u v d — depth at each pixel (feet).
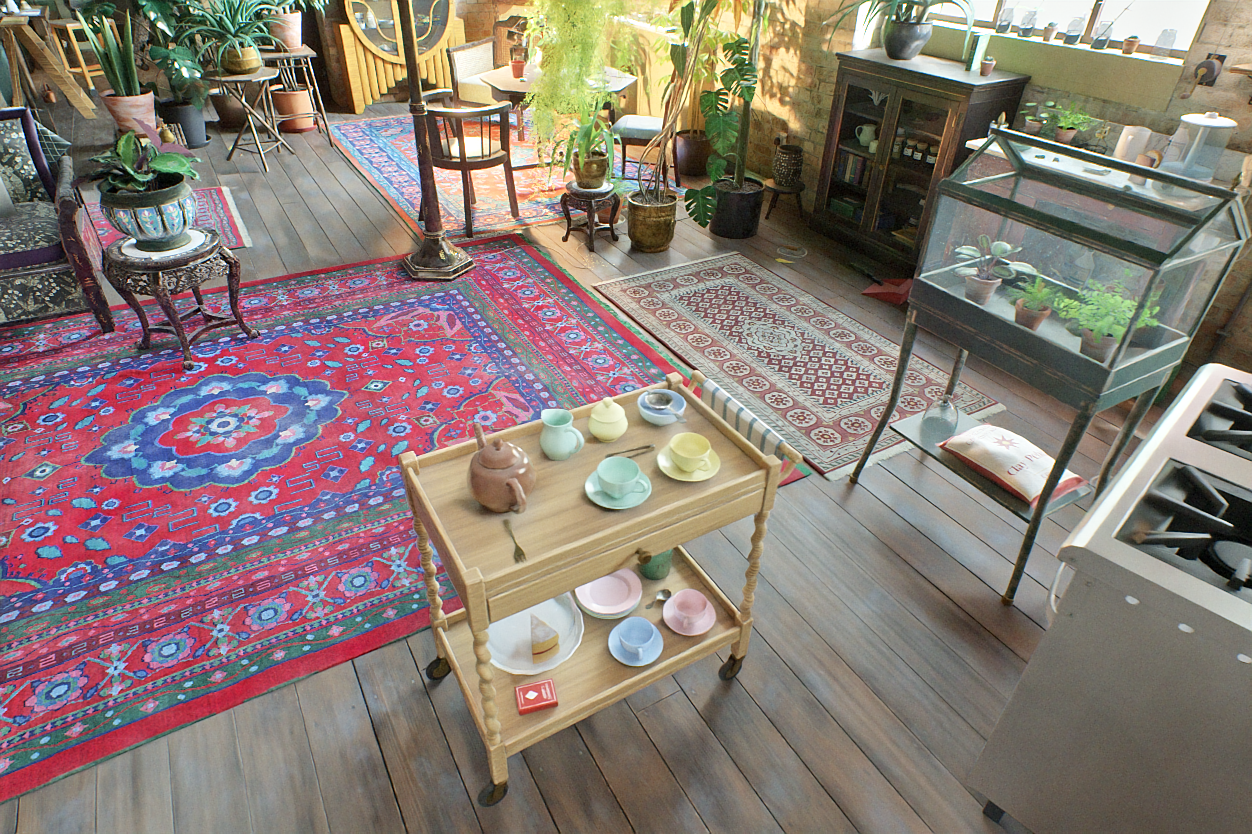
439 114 13.695
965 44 12.251
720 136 14.096
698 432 5.756
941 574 7.746
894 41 12.985
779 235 15.435
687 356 11.243
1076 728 4.718
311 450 9.177
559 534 4.809
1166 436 5.082
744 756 6.061
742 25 17.854
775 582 7.603
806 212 16.590
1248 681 3.863
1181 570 4.077
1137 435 9.856
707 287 13.245
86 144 19.527
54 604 7.163
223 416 9.726
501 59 21.828
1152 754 4.413
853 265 14.057
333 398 10.121
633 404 6.054
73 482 8.607
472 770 5.918
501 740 5.293
